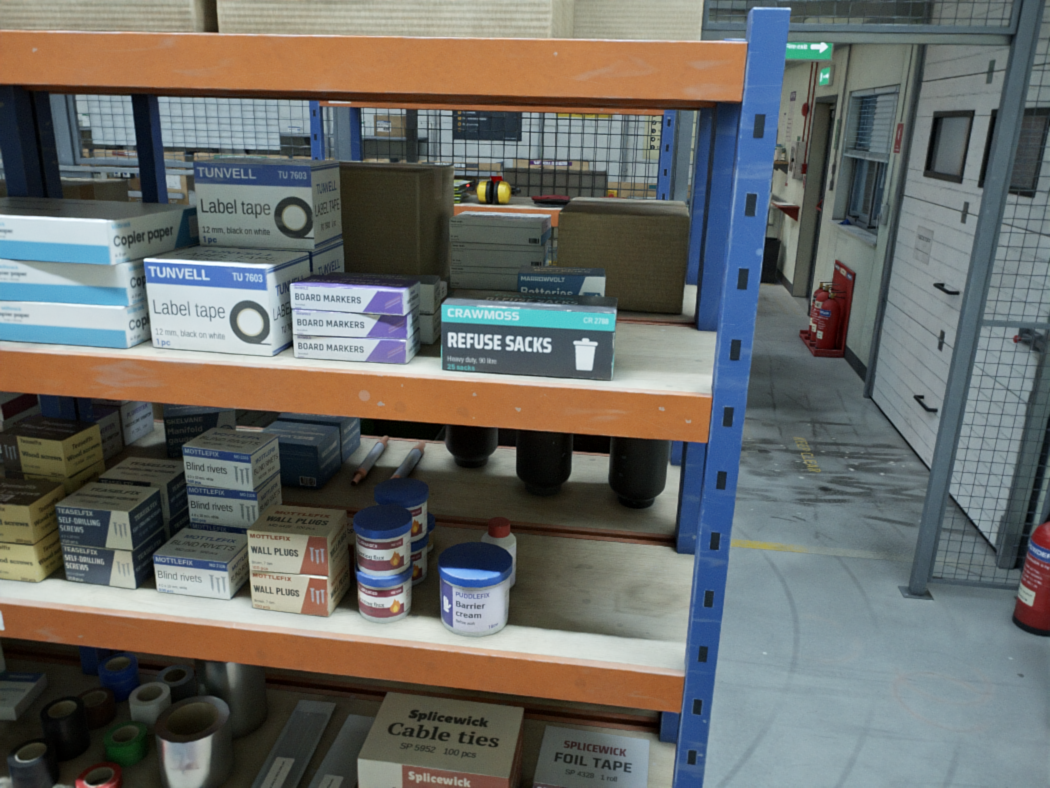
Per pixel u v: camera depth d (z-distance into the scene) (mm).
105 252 1001
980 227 3042
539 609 1164
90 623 1134
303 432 1547
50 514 1207
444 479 1572
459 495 1507
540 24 861
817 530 4043
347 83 875
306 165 1090
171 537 1268
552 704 1520
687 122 3067
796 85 10223
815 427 5426
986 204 3011
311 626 1111
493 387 953
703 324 1212
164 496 1248
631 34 1180
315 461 1497
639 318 1278
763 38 807
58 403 1400
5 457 1261
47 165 1334
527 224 1413
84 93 1625
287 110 6098
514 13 861
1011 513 3652
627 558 1306
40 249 1016
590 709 1510
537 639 1097
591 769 1220
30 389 1038
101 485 1226
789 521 4127
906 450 5080
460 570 1081
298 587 1124
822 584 3567
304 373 980
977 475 4091
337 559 1144
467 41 846
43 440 1235
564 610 1163
